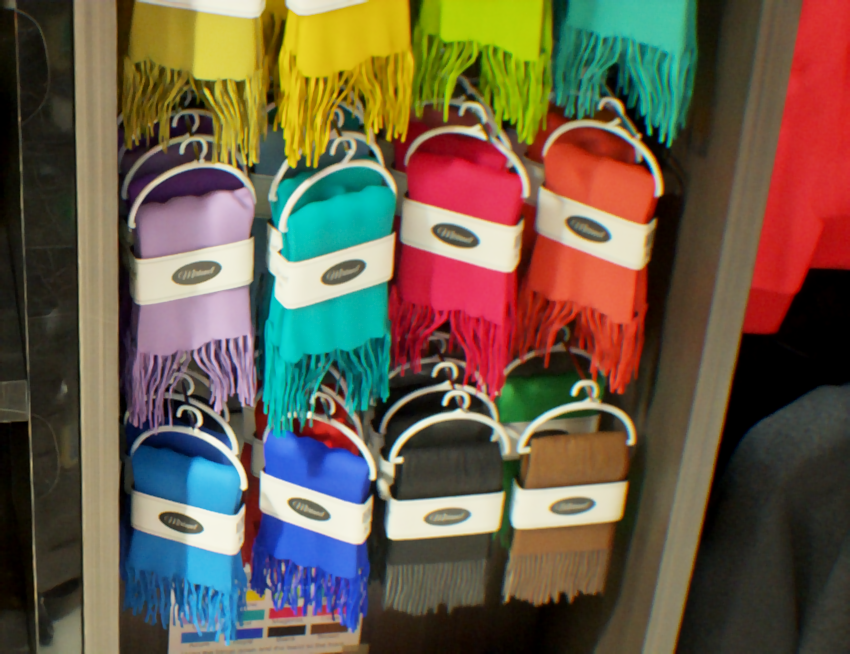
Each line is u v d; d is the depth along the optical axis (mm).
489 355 2329
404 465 2391
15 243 2262
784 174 2287
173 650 2915
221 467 2374
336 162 2310
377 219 2201
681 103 2122
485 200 2231
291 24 2052
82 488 2286
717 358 2232
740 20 2045
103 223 2078
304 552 2472
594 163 2237
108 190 2056
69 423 2238
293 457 2411
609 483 2434
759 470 2412
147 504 2432
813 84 2219
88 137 2020
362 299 2258
